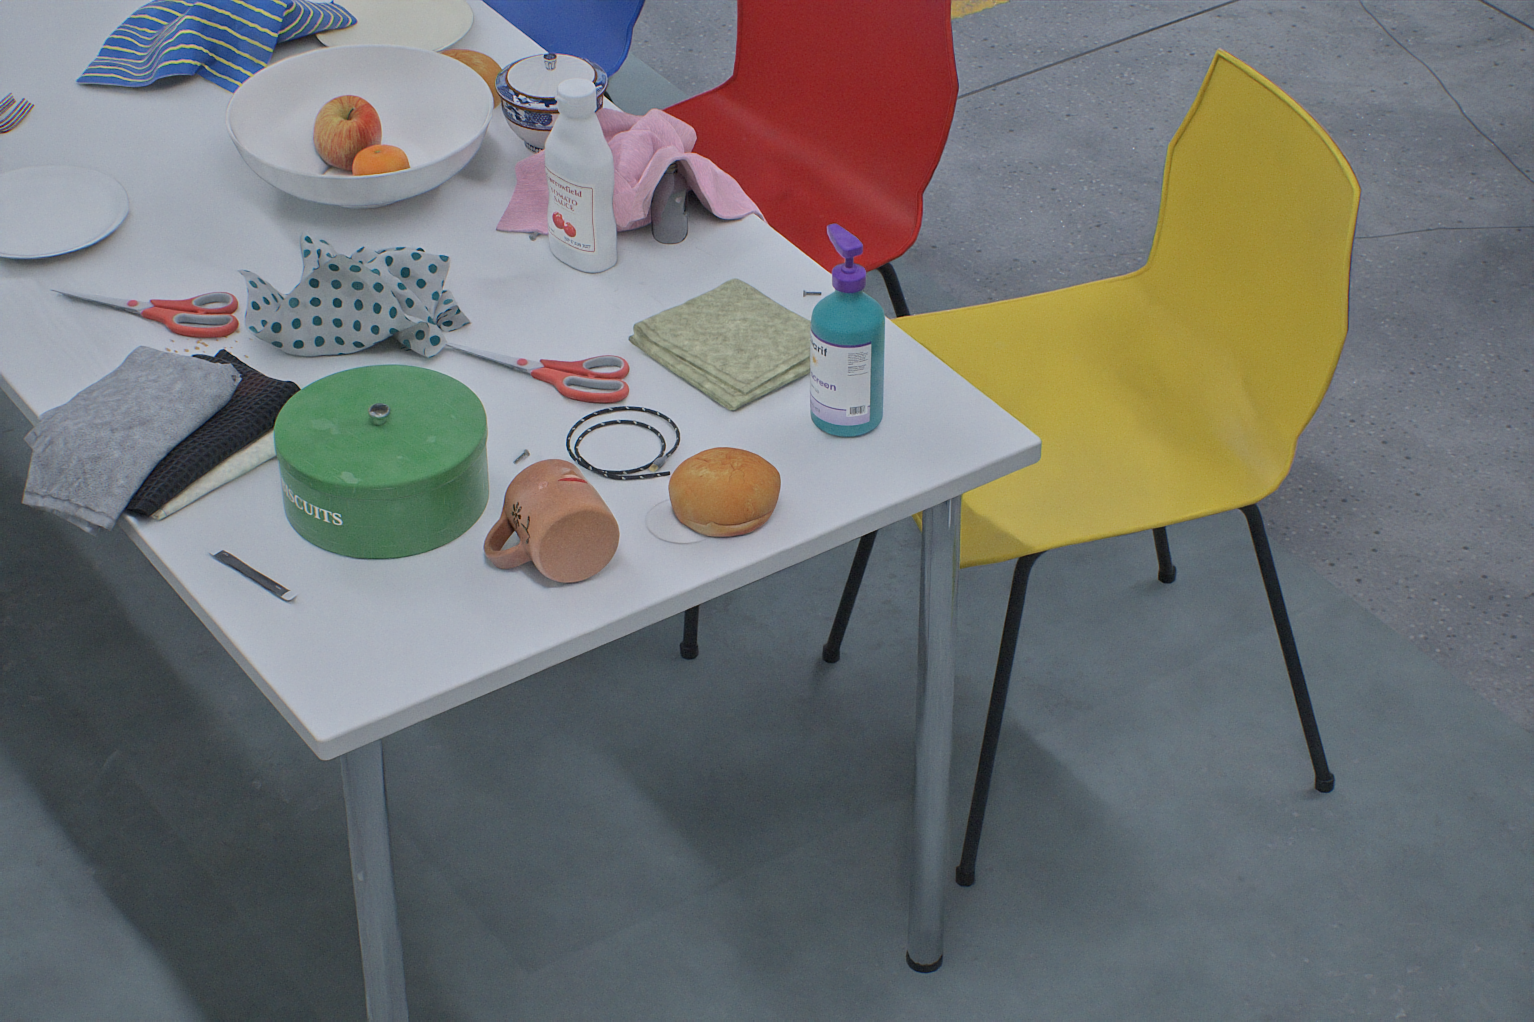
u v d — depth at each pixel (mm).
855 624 4105
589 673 4026
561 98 3308
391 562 3016
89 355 3288
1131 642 4077
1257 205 3651
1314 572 4193
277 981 3598
